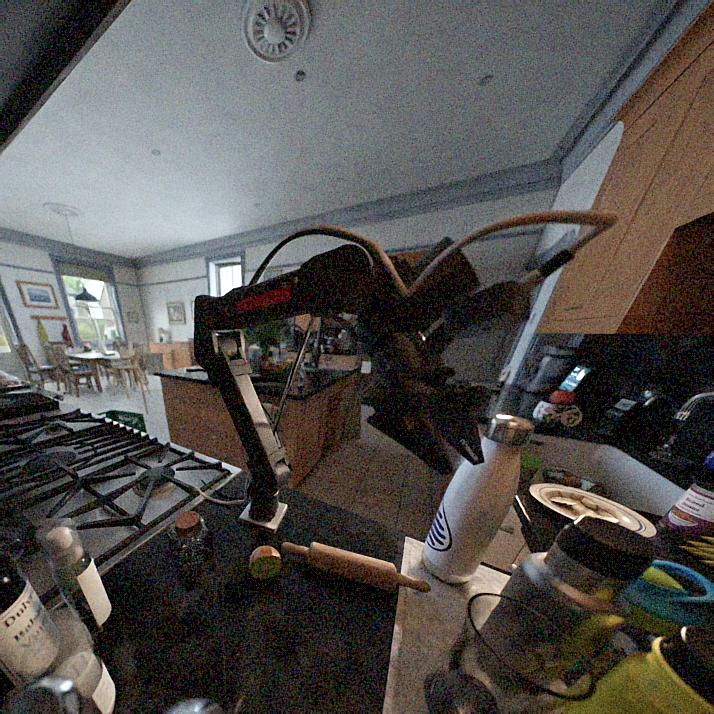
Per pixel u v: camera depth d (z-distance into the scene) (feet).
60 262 20.053
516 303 0.601
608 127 7.187
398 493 6.877
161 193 12.104
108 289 23.702
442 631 1.096
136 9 5.129
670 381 3.410
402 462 8.506
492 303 0.610
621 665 0.663
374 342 0.905
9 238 17.304
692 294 2.700
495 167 9.888
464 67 6.170
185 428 7.886
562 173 9.670
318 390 5.792
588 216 0.498
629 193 3.528
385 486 7.180
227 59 6.057
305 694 0.911
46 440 2.677
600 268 3.717
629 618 0.684
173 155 9.438
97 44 5.772
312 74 6.386
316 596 1.247
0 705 0.423
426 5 5.008
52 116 7.760
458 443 0.860
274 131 8.235
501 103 7.126
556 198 9.944
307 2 4.976
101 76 6.506
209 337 1.341
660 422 3.392
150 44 5.758
